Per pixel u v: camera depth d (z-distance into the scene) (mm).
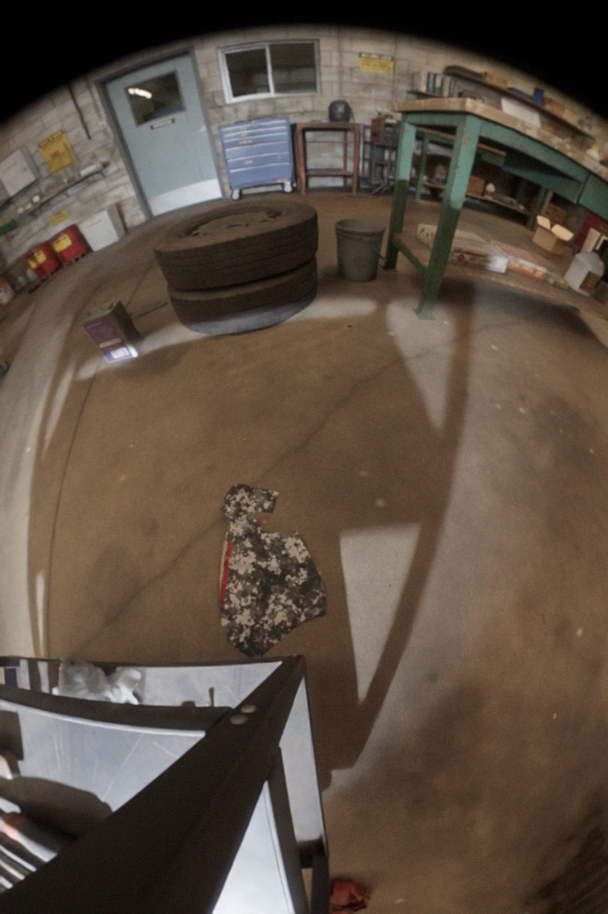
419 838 489
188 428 804
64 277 1551
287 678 271
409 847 483
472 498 702
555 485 701
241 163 1245
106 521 744
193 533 717
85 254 1684
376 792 537
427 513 698
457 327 891
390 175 1579
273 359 861
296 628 647
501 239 1306
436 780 532
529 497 695
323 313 924
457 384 805
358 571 672
